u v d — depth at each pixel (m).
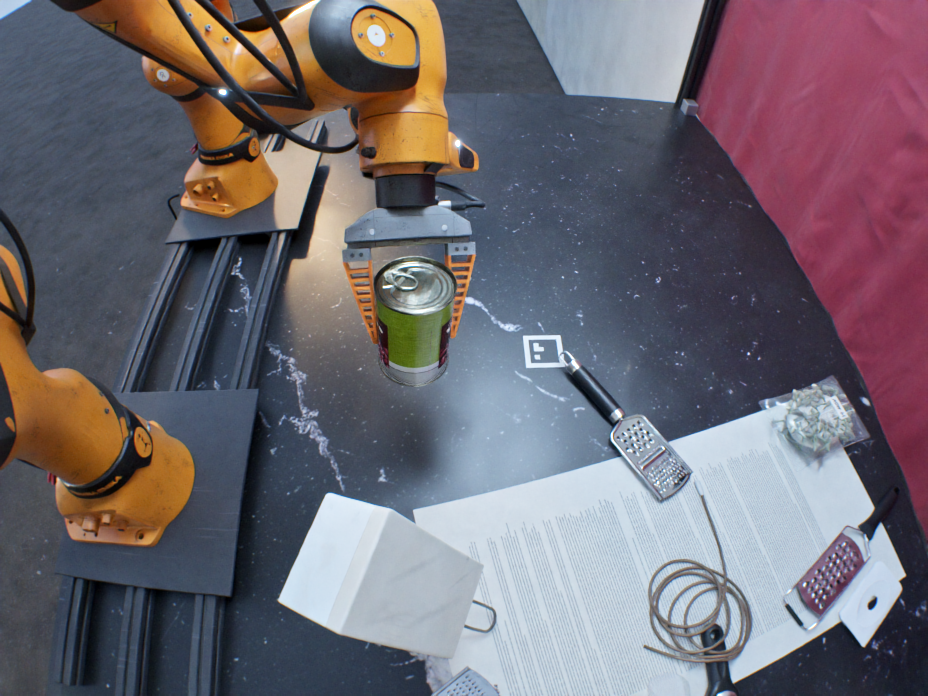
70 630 0.434
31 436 0.297
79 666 0.423
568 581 0.544
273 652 0.480
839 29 0.627
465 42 3.281
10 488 1.246
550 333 0.756
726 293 0.819
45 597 1.060
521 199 0.946
